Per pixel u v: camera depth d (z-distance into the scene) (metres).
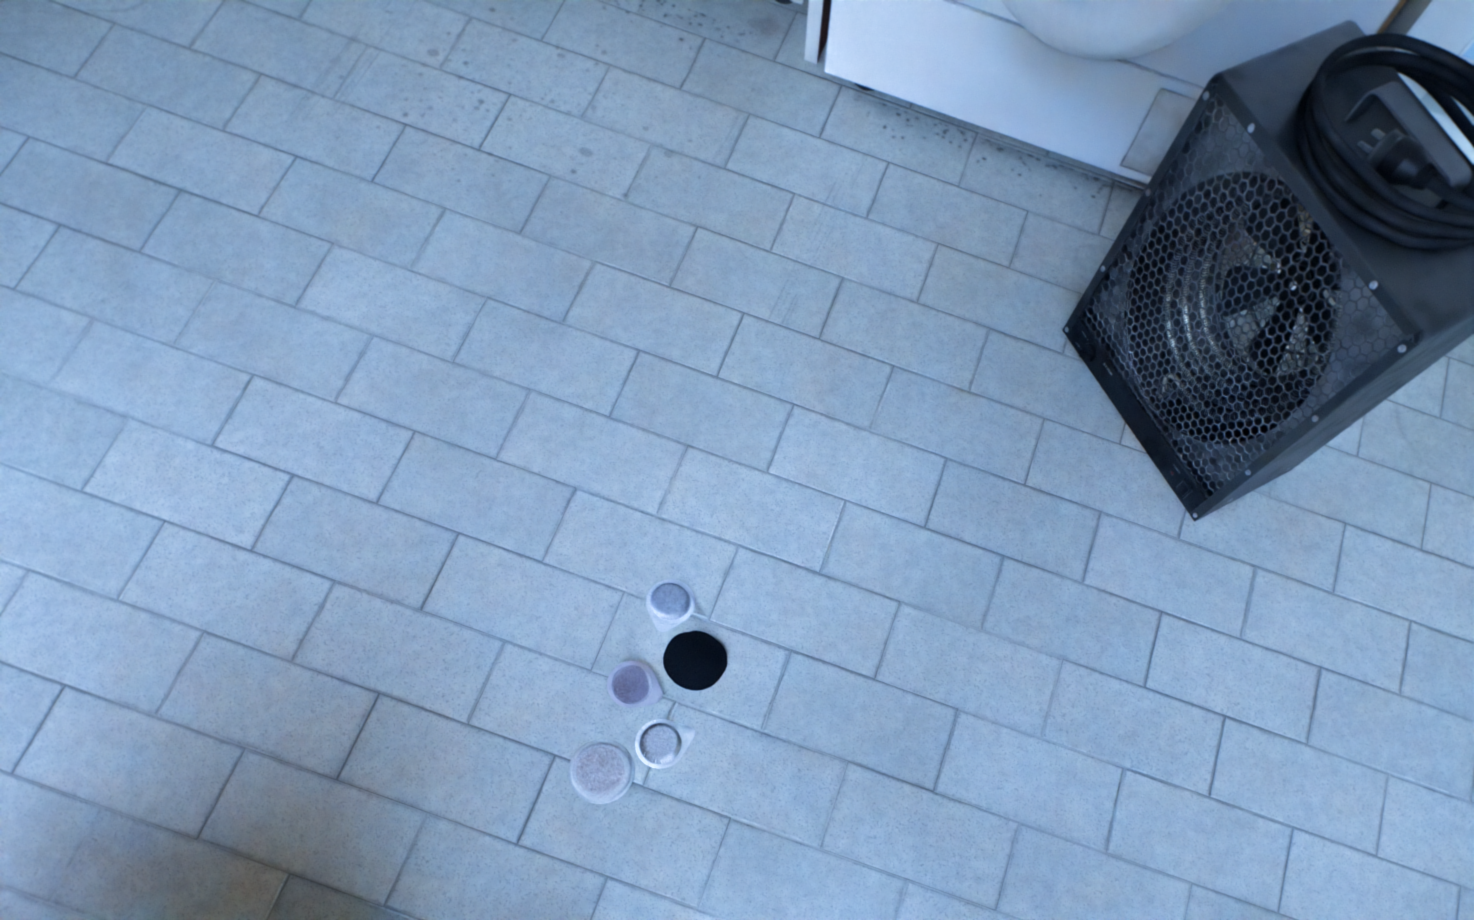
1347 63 0.603
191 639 0.747
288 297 0.840
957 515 0.841
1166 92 0.841
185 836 0.705
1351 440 0.902
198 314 0.827
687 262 0.889
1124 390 0.857
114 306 0.822
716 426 0.843
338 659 0.753
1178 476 0.846
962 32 0.853
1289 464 0.827
